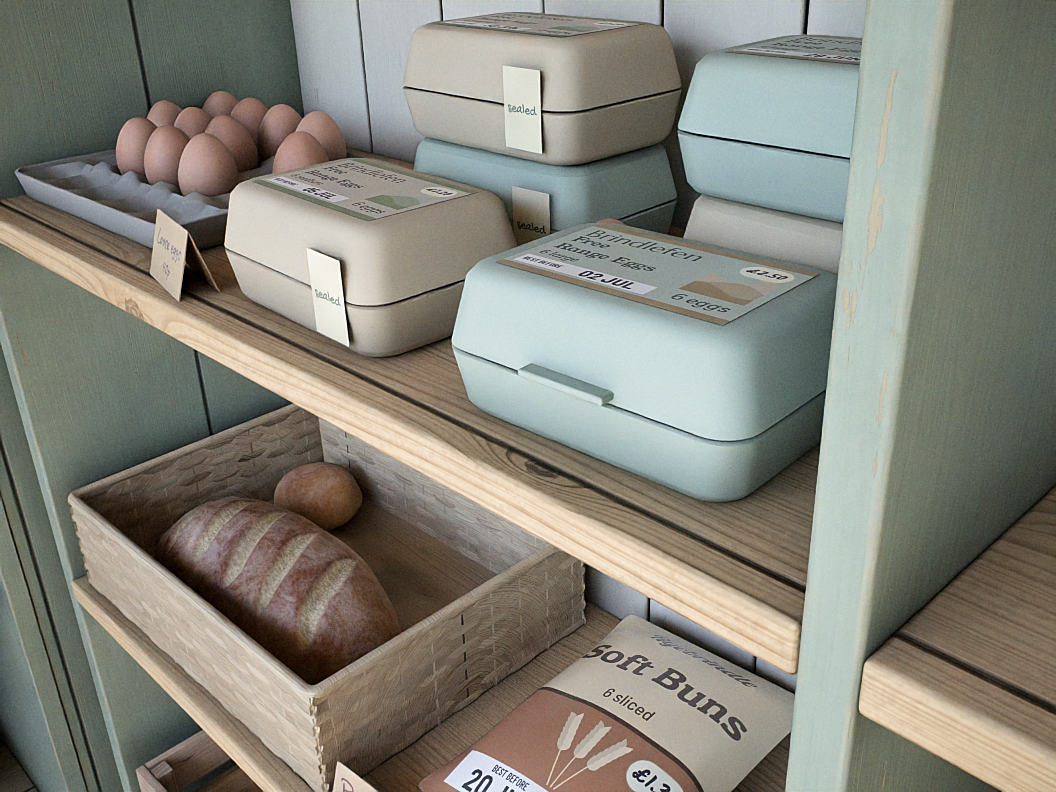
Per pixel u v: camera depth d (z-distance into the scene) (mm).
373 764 760
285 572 828
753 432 377
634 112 603
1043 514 387
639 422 398
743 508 397
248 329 576
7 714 1242
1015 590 347
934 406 300
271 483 1090
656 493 409
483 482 435
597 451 425
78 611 1010
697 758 684
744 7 629
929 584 342
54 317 903
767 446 389
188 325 600
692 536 381
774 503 399
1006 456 357
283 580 814
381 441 485
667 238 473
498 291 436
